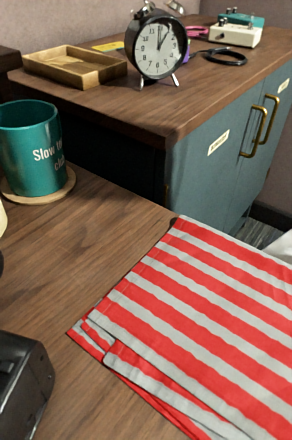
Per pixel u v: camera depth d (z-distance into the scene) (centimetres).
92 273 31.8
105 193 41.7
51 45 70.9
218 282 30.9
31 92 54.2
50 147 36.8
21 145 34.7
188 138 48.7
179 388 23.7
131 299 29.2
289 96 97.7
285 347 26.1
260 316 28.2
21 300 29.3
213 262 32.7
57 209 39.0
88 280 31.1
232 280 31.1
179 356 25.4
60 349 26.0
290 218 137.1
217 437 21.4
